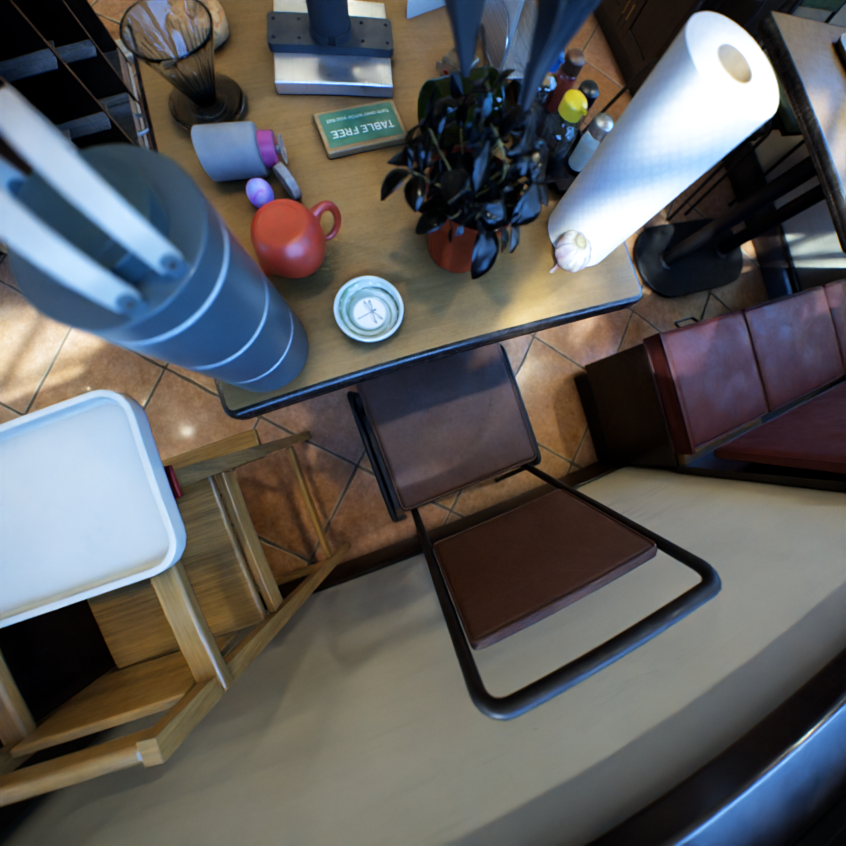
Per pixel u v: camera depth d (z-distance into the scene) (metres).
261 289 0.218
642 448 0.962
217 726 0.450
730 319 0.823
